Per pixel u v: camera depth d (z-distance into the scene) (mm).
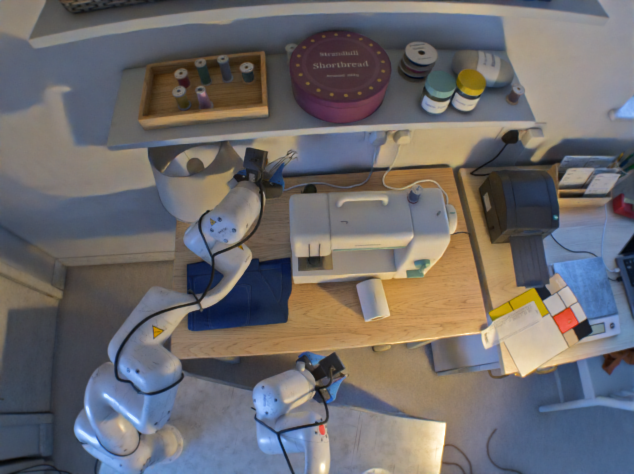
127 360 649
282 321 1085
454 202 1254
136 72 807
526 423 1643
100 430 701
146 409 654
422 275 1049
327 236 900
